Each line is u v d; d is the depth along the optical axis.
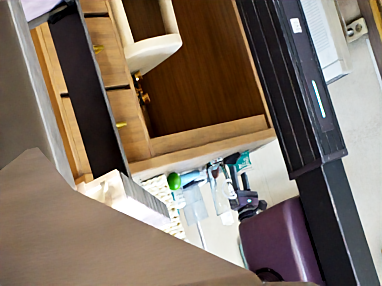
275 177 6.148
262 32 2.813
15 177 0.113
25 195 0.100
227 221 4.502
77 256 0.070
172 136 3.301
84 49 1.502
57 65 2.893
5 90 0.830
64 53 1.506
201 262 0.062
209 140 3.483
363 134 5.812
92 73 1.500
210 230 4.373
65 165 0.852
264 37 2.814
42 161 0.121
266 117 3.857
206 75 3.979
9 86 0.830
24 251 0.075
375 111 5.758
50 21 1.510
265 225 2.828
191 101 4.030
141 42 3.293
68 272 0.067
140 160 3.042
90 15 3.218
